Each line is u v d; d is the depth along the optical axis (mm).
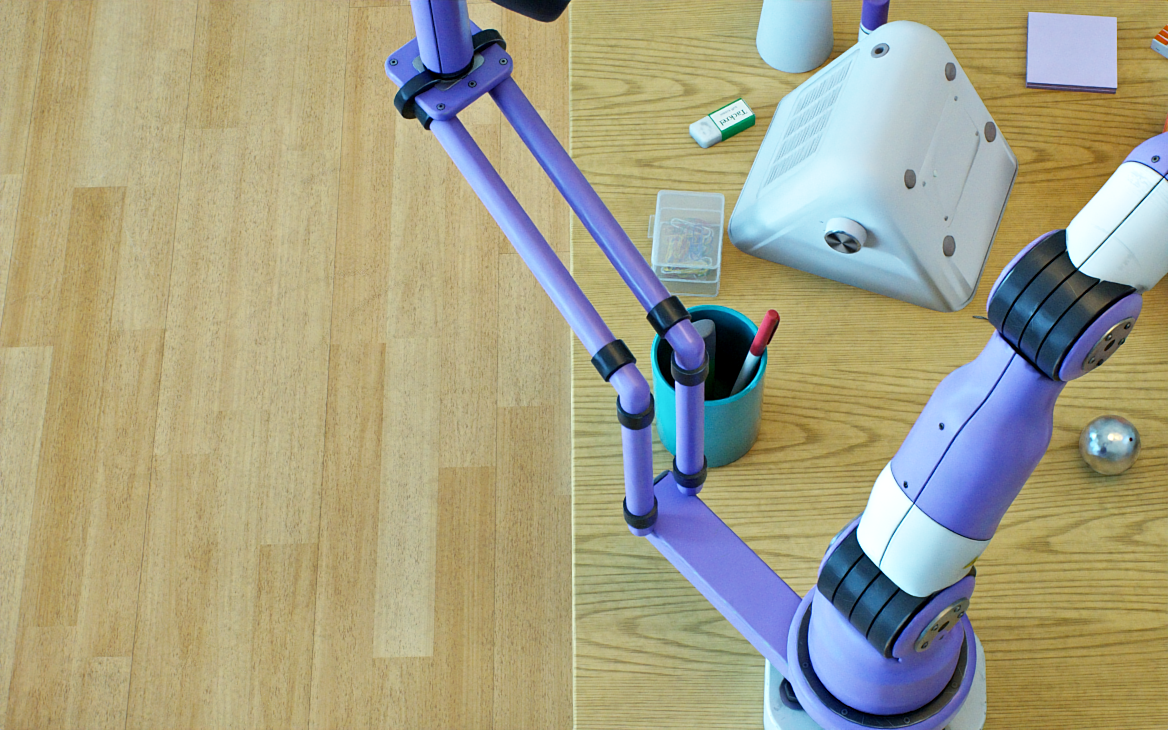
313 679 2268
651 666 1473
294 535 2350
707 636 1482
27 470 2403
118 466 2401
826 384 1574
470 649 2277
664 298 1278
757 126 1688
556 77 2638
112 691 2271
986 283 1610
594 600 1498
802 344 1591
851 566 1246
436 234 2533
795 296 1611
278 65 2664
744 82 1710
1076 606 1482
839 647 1298
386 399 2428
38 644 2300
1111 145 1666
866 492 1530
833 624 1296
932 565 1200
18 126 2635
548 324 2467
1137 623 1474
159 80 2661
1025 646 1469
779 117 1675
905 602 1228
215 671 2277
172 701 2262
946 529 1182
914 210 1534
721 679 1466
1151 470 1529
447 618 2295
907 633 1235
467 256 2517
